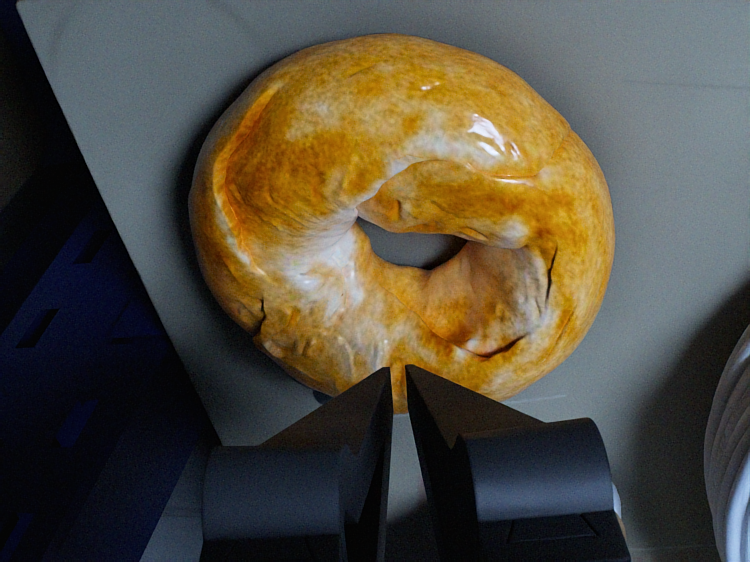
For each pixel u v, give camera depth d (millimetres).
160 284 363
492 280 297
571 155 271
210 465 161
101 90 320
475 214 272
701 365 327
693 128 279
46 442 360
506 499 156
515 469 157
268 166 277
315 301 306
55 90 324
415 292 316
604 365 337
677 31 264
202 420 405
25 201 1445
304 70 272
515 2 271
